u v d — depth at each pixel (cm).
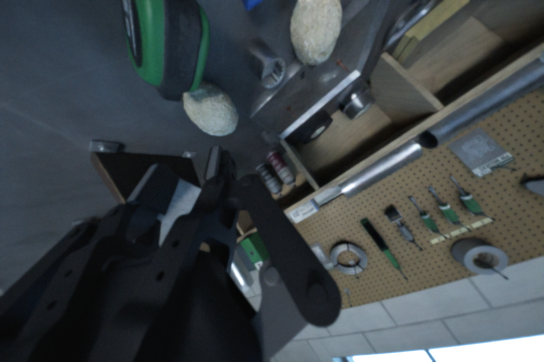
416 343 55.0
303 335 77.6
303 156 66.9
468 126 34.9
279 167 56.6
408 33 32.9
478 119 33.7
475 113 33.1
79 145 13.4
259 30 14.5
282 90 26.2
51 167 13.3
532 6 30.3
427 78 46.1
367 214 59.0
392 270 56.2
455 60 42.6
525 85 29.1
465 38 41.1
